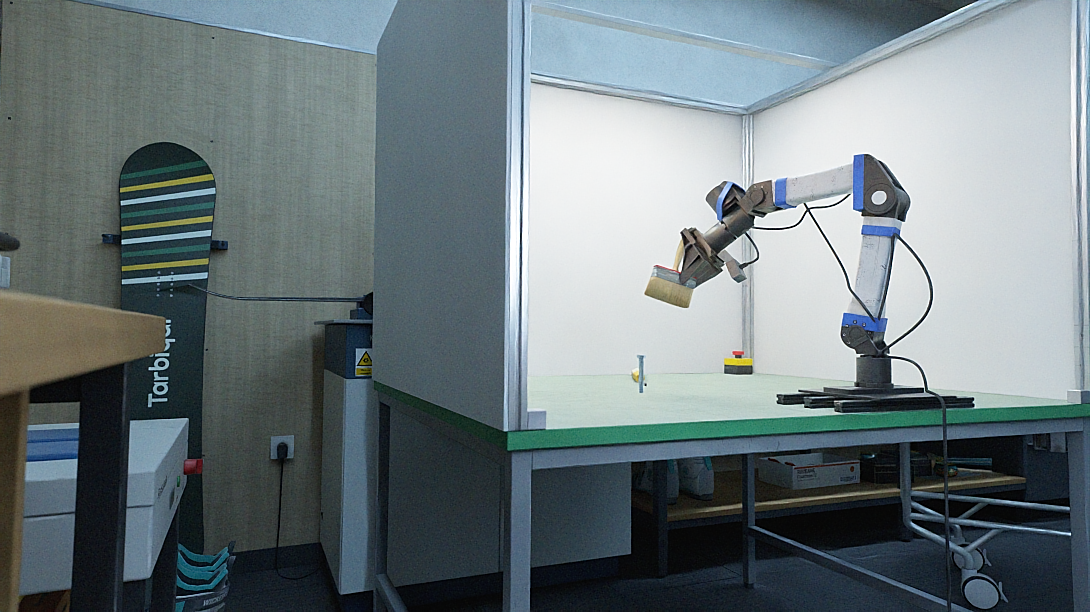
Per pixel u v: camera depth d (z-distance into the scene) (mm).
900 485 2760
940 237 1825
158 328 727
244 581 2465
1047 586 2516
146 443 1140
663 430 1061
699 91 3422
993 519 3407
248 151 2596
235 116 2582
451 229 1228
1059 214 1568
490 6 1051
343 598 2134
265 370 2595
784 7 3652
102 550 725
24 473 476
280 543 2599
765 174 2439
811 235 2234
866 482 3155
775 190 1478
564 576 2423
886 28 3943
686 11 3405
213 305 2533
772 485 3062
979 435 1355
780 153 2373
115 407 732
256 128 2609
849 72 2100
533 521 2319
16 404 464
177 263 2444
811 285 2229
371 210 2768
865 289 1359
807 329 2241
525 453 981
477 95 1102
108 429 729
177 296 2427
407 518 2152
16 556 466
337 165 2721
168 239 2446
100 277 2399
